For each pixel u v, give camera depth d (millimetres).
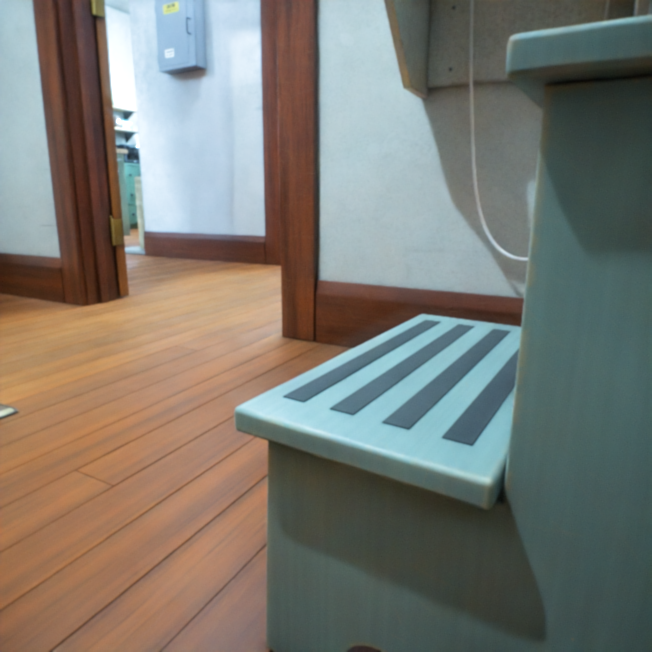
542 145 231
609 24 196
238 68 2800
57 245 1834
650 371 226
